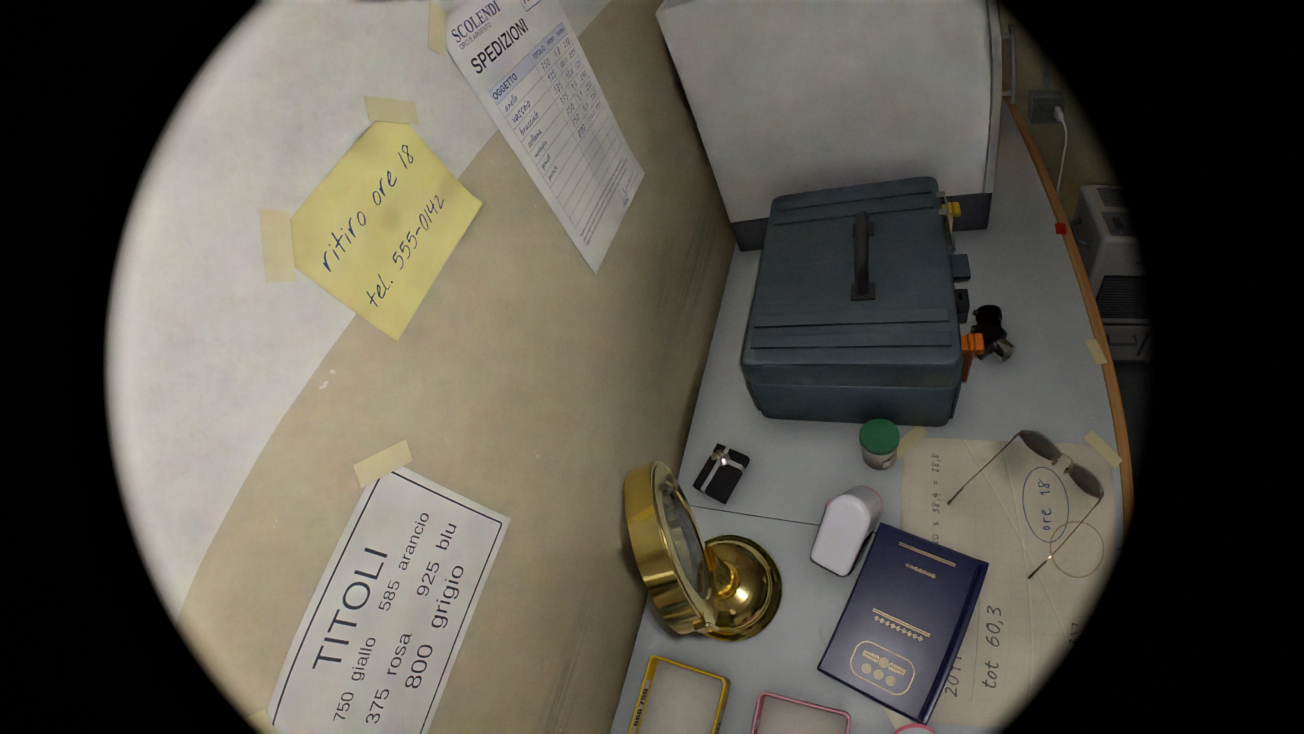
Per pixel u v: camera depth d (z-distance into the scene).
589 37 0.539
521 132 0.439
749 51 0.638
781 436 0.707
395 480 0.327
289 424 0.264
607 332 0.581
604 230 0.568
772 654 0.541
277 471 0.256
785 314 0.639
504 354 0.425
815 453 0.669
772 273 0.699
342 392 0.294
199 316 0.220
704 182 0.885
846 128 0.693
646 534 0.377
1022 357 0.610
